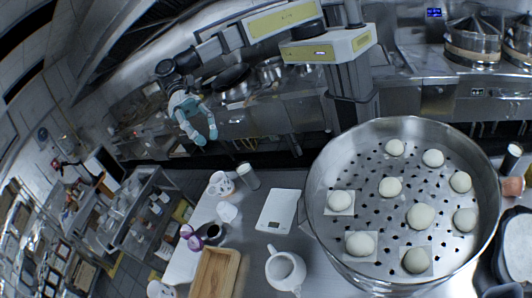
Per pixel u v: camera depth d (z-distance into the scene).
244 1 1.882
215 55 0.546
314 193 0.610
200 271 0.608
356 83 0.982
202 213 0.871
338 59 0.663
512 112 1.208
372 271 0.405
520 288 0.217
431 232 0.423
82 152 2.888
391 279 0.376
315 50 0.687
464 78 1.189
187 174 2.538
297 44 0.719
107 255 1.714
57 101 2.123
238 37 0.562
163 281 0.623
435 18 1.523
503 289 0.248
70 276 0.963
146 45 2.396
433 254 0.382
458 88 1.279
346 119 1.178
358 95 1.026
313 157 2.135
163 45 2.384
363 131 0.692
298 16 0.656
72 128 2.565
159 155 2.691
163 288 0.527
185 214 1.560
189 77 0.416
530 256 0.298
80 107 2.796
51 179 1.974
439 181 0.517
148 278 1.423
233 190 0.923
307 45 0.694
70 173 2.518
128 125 2.611
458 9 1.367
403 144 0.663
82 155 2.885
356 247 0.430
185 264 0.677
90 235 1.778
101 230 0.953
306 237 0.671
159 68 0.454
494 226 0.300
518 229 0.370
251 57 2.270
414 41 1.762
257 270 0.615
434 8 1.452
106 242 1.615
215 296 0.550
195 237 0.705
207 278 0.608
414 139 0.665
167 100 2.625
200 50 0.509
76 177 2.674
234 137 2.077
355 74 0.949
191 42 2.323
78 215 1.269
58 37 1.290
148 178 1.251
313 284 0.541
